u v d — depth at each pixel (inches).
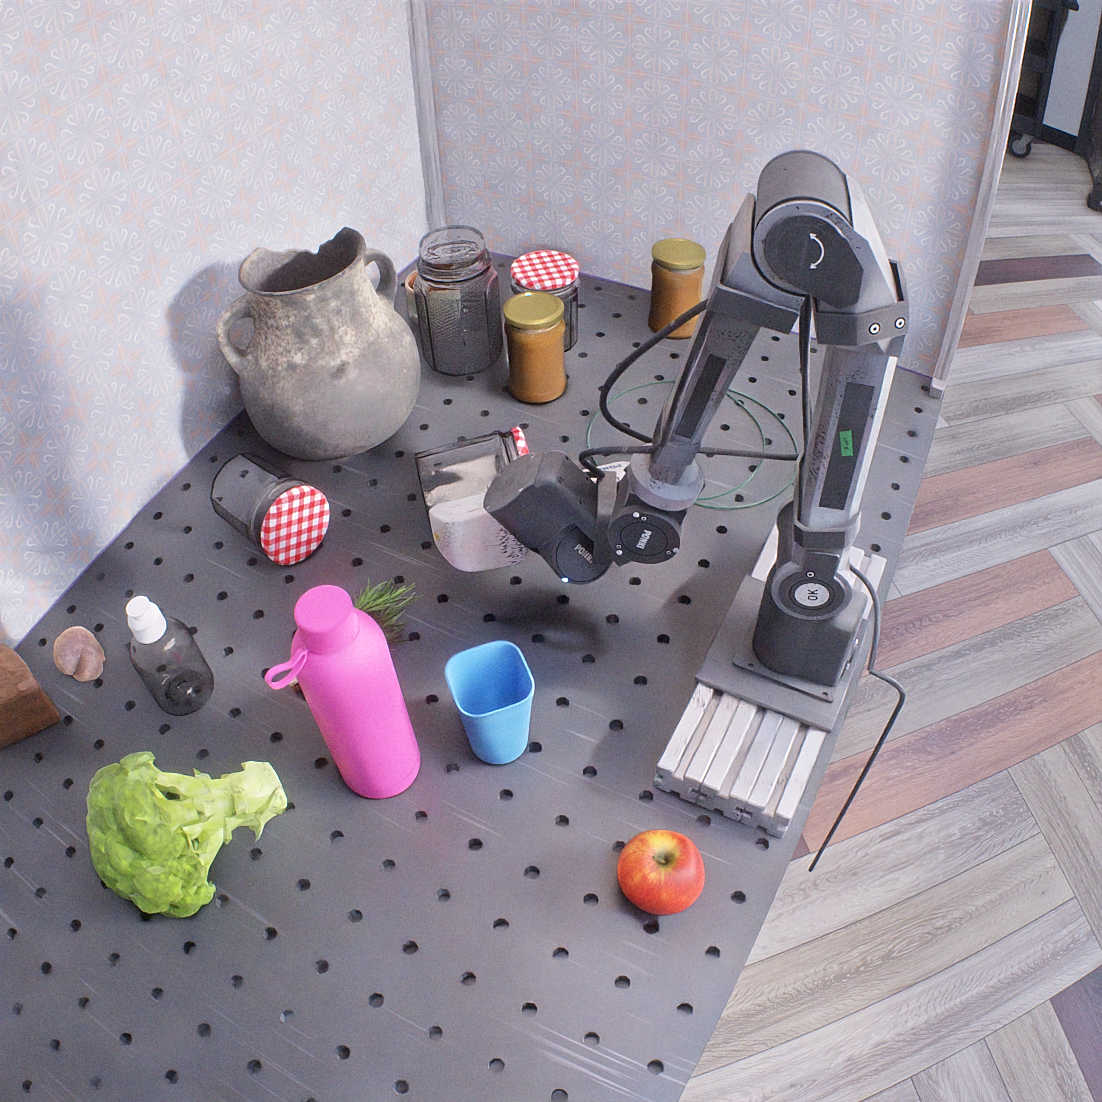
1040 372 94.38
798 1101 47.02
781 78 36.03
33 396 30.43
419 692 32.02
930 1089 46.39
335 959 25.44
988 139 32.95
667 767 28.04
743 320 19.40
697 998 24.45
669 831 26.17
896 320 19.04
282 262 36.48
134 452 36.90
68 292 30.18
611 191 45.11
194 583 35.64
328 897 26.85
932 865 57.15
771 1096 47.42
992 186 33.80
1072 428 87.70
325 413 35.87
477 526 30.08
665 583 35.02
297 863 27.62
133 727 31.02
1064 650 68.53
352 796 29.28
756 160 39.83
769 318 19.29
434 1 40.72
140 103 29.29
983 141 33.16
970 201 35.59
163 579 35.83
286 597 35.04
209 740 30.70
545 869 27.49
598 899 26.92
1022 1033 47.93
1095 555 75.45
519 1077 22.99
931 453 84.86
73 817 28.40
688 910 26.39
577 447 40.26
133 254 32.56
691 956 25.37
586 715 31.24
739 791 27.35
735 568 35.42
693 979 24.87
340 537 37.08
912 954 52.94
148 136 30.49
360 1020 24.13
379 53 40.91
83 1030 23.12
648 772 29.69
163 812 23.27
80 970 24.54
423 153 47.82
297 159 39.21
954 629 70.61
